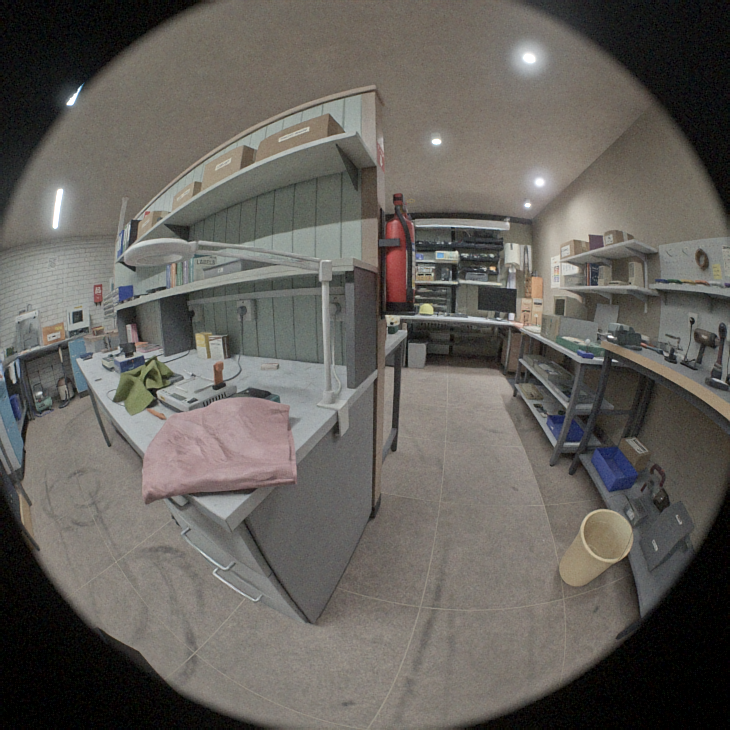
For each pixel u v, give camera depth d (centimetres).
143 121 54.9
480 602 47.2
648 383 74.5
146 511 72.6
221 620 35.0
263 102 91.3
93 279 199.3
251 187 71.2
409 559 73.9
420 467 135.5
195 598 40.0
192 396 45.3
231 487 24.5
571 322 131.4
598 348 100.6
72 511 37.1
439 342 385.4
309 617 38.8
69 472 60.4
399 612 49.4
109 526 49.1
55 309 133.3
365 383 68.9
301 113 65.6
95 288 205.0
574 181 141.4
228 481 24.4
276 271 60.5
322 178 71.1
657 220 48.6
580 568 35.4
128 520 60.6
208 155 83.0
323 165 62.5
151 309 127.0
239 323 96.9
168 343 96.4
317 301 82.3
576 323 130.0
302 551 38.9
